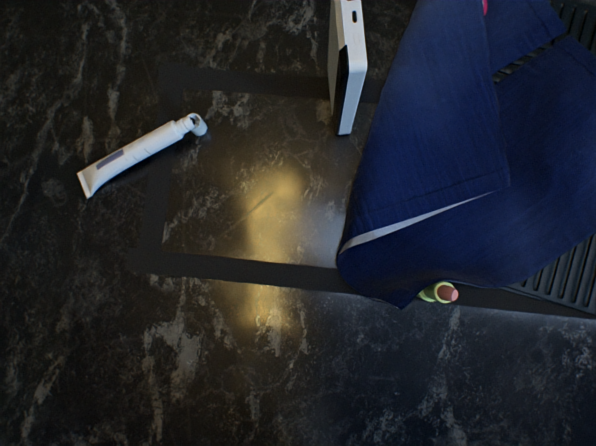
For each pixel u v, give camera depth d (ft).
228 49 1.376
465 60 1.276
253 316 1.279
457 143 1.263
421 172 1.250
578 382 1.212
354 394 1.240
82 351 1.294
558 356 1.223
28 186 1.360
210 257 1.305
